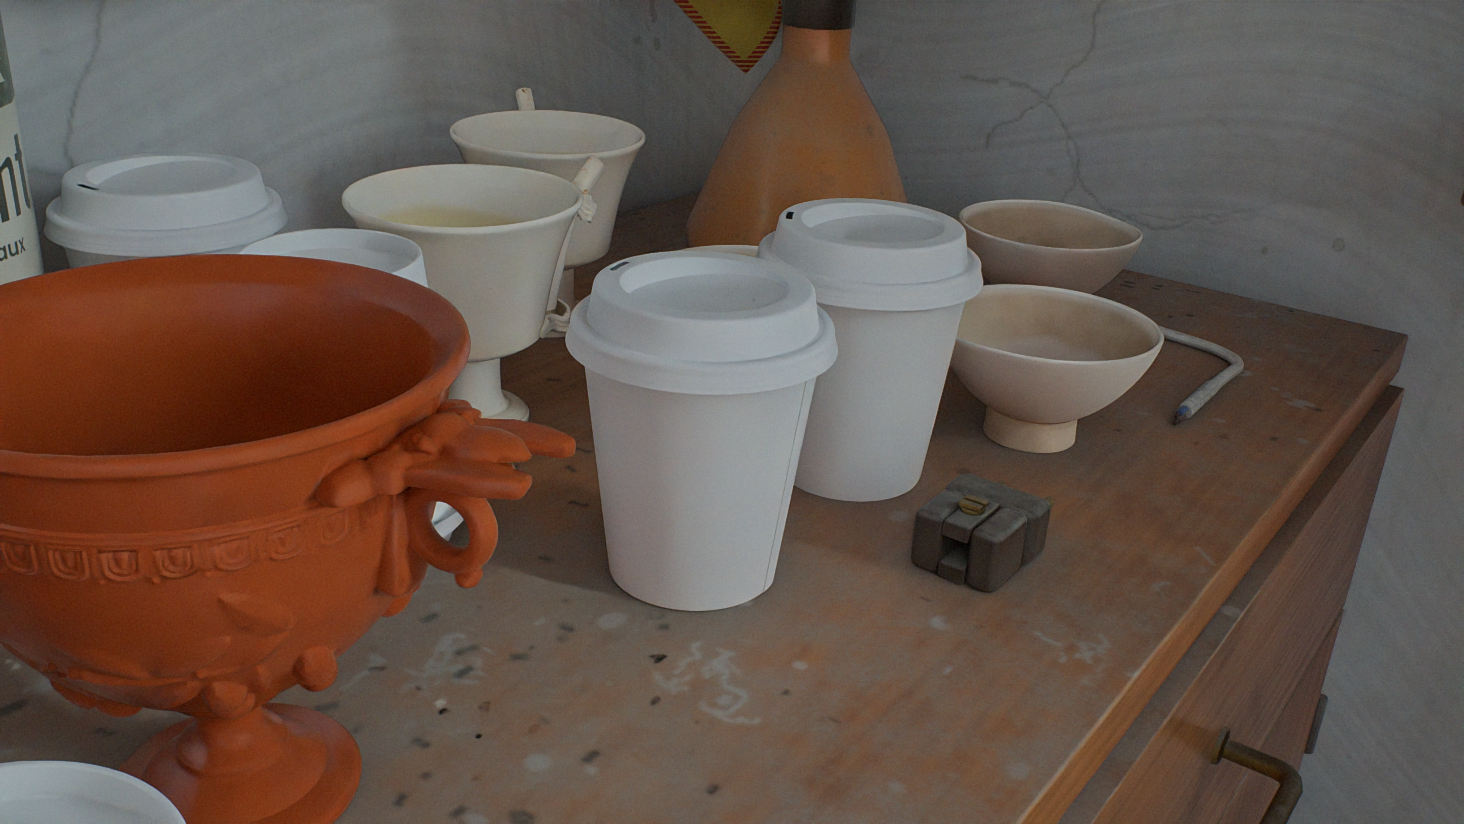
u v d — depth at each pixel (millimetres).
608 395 390
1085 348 565
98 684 268
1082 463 533
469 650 393
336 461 255
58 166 540
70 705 360
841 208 499
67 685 275
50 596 248
